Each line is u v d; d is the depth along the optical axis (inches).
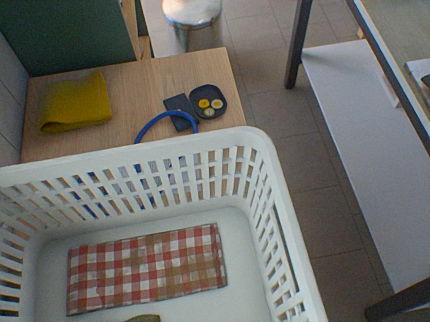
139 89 35.33
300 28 65.00
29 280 25.66
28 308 24.84
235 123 32.98
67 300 25.12
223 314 24.87
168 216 28.20
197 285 25.54
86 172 22.52
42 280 26.41
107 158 21.87
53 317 25.15
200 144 22.38
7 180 21.82
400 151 59.93
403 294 43.28
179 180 24.85
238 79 80.90
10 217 24.38
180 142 21.92
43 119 31.88
